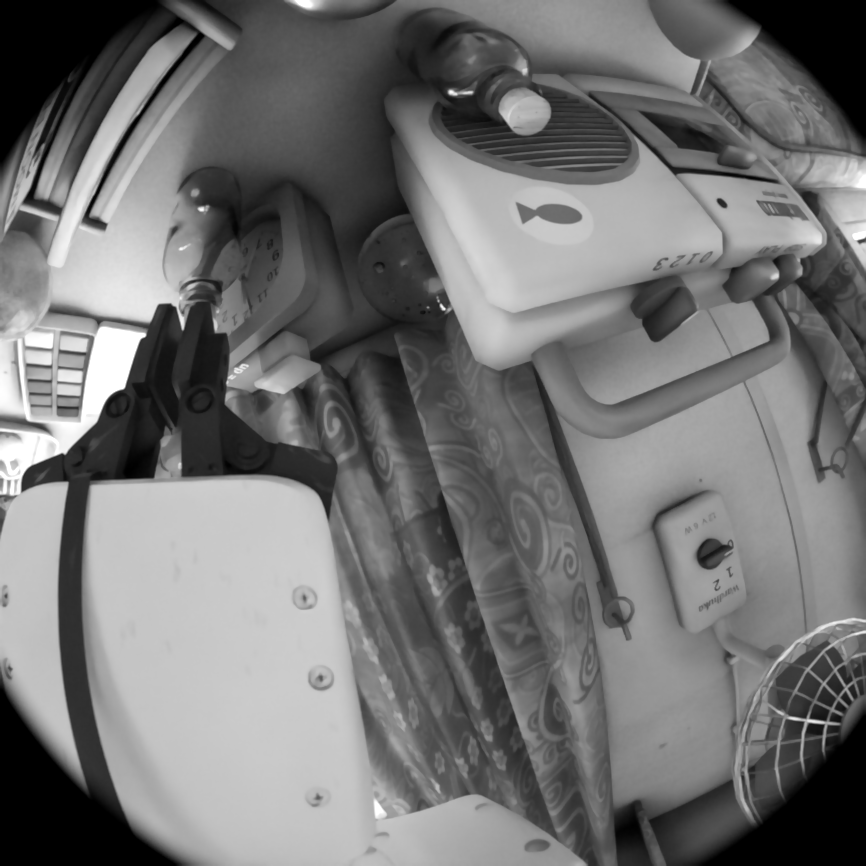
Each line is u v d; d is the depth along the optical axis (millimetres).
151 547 56
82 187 58
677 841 146
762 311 153
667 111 118
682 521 259
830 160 167
